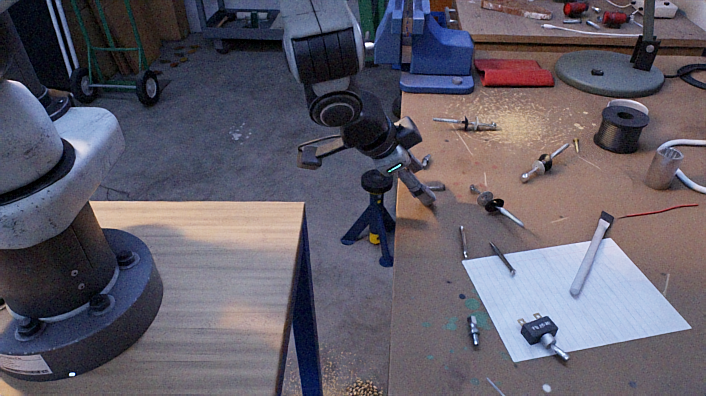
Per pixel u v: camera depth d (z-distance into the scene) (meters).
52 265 0.423
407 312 0.465
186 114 2.680
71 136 0.449
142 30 3.207
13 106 0.379
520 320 0.447
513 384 0.405
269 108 2.730
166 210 0.654
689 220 0.569
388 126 0.479
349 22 0.353
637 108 0.762
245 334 0.494
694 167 0.656
